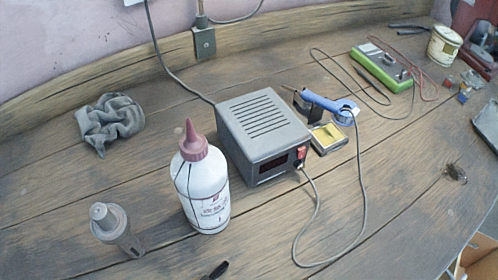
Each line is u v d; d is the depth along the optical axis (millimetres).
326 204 444
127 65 592
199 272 369
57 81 520
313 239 404
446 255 362
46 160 489
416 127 558
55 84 519
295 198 452
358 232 408
